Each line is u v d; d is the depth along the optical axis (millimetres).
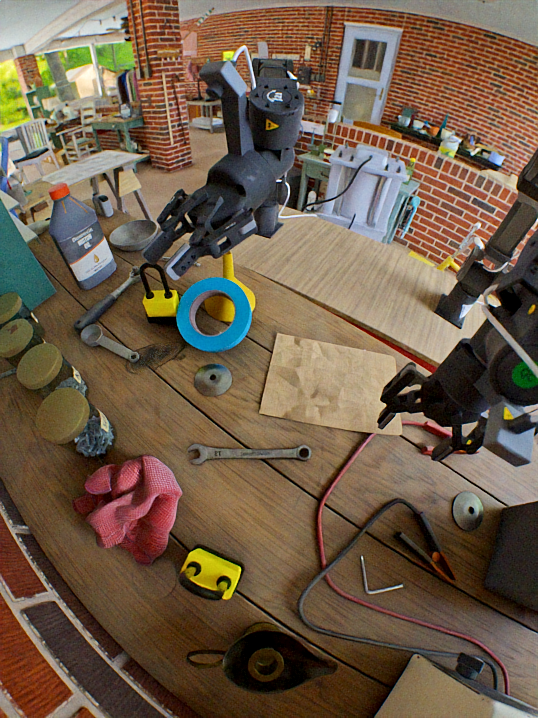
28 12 1617
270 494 335
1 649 108
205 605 253
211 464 354
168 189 2830
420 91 2947
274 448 371
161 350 457
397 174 1208
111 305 515
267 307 524
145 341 466
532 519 245
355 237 761
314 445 375
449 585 261
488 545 285
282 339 477
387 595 260
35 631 150
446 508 321
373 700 184
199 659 215
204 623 241
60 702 103
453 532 301
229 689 196
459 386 238
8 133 3462
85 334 451
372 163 1280
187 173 3153
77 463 338
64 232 420
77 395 292
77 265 483
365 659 216
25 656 119
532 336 141
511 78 2047
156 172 3215
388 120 3584
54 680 118
